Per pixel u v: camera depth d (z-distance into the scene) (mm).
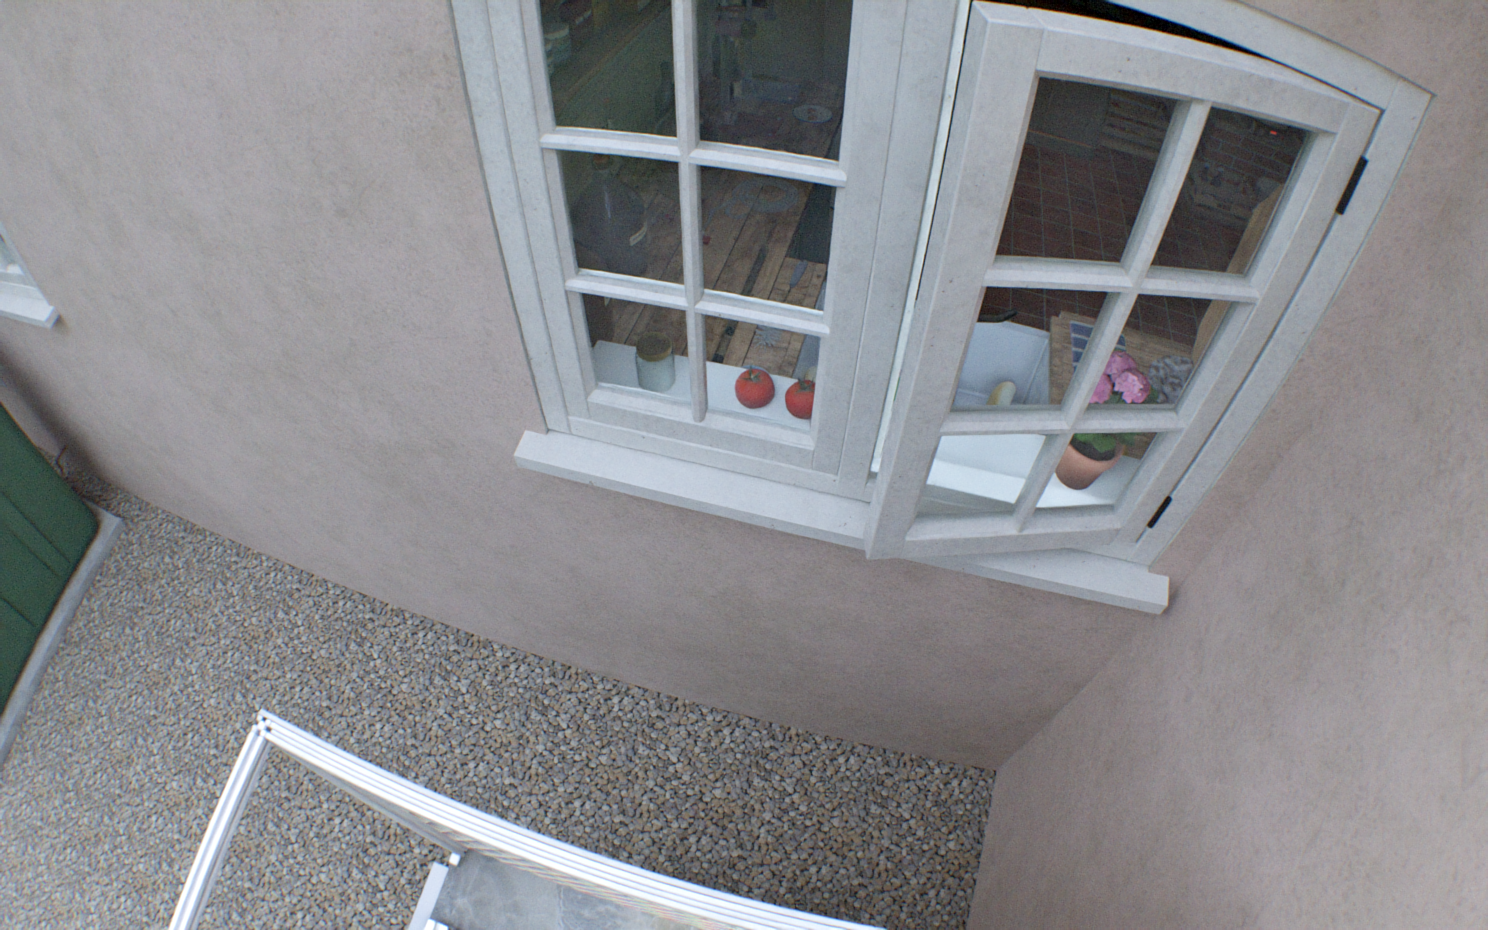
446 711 2086
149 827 1752
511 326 1098
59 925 1468
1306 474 795
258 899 1681
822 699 1868
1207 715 913
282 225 1045
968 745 1888
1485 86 410
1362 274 630
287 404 1483
